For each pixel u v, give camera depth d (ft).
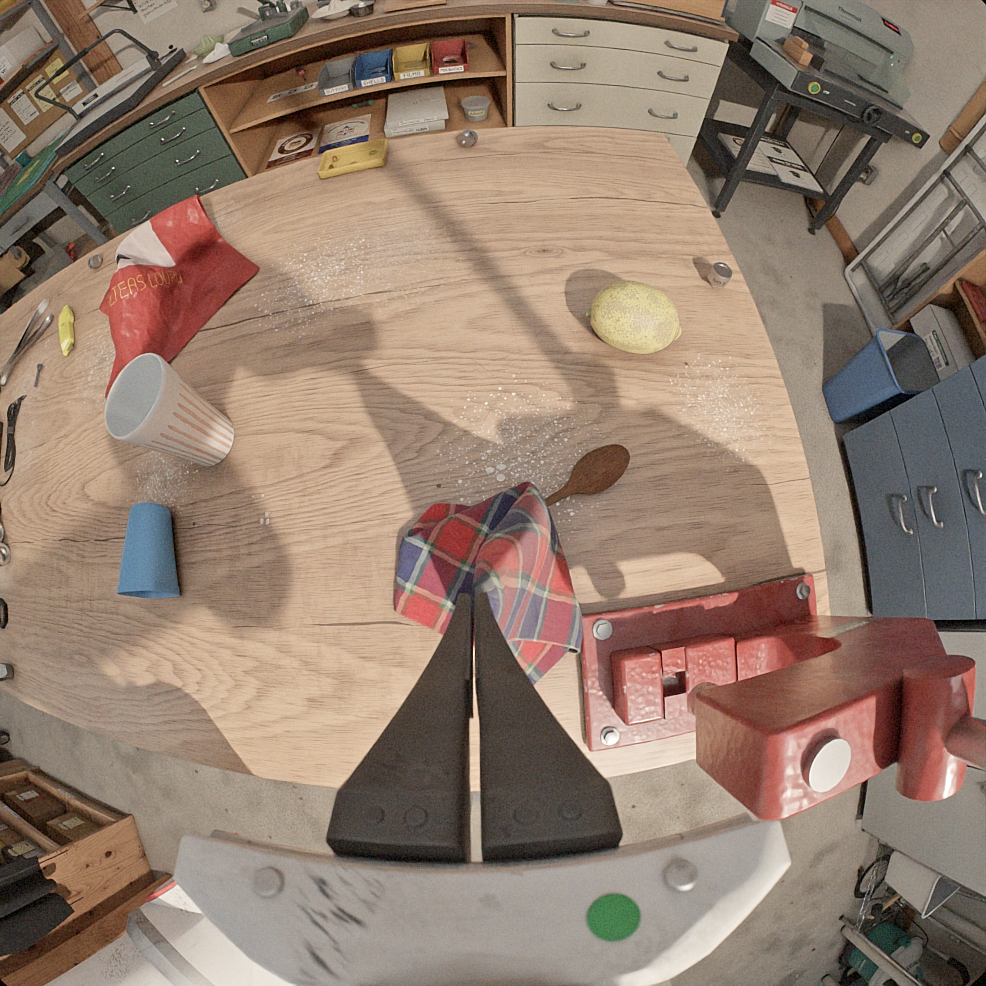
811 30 1.982
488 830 0.205
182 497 1.326
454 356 1.397
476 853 3.356
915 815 2.032
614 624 1.133
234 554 1.269
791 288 4.760
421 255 1.516
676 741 1.078
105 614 1.229
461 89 4.447
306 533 1.276
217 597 1.236
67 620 1.224
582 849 0.204
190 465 1.354
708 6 2.115
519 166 1.641
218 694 1.157
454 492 1.288
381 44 3.732
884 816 2.478
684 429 1.305
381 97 4.505
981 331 2.370
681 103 3.498
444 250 1.517
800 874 2.909
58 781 3.393
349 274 1.512
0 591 1.263
